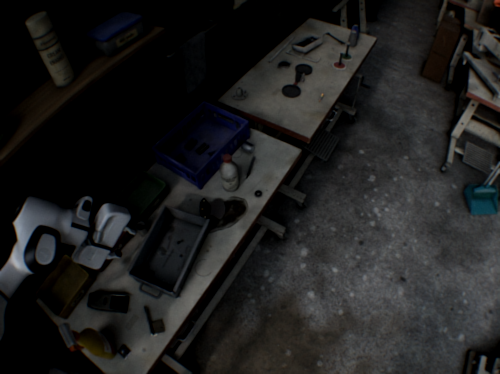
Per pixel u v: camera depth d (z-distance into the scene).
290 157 1.371
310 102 1.586
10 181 0.776
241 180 1.303
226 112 1.391
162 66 1.181
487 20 2.272
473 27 2.282
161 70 1.187
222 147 1.266
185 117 1.377
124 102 1.089
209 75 1.497
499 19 1.903
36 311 1.039
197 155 1.380
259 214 1.220
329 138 2.321
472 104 2.026
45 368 1.094
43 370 1.059
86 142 1.005
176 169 1.287
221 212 1.203
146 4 0.953
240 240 1.146
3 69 0.622
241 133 1.361
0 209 0.770
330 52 1.880
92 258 0.754
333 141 2.314
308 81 1.693
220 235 1.158
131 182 1.240
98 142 1.057
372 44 1.958
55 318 0.952
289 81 1.693
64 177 0.973
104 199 1.207
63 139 0.909
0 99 0.651
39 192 0.895
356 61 1.823
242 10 1.470
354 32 1.841
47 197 0.934
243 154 1.385
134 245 1.134
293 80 1.699
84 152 1.015
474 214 2.046
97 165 1.099
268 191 1.269
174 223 1.186
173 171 1.327
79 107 0.915
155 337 0.936
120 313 0.980
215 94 1.624
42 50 0.629
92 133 1.014
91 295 0.986
